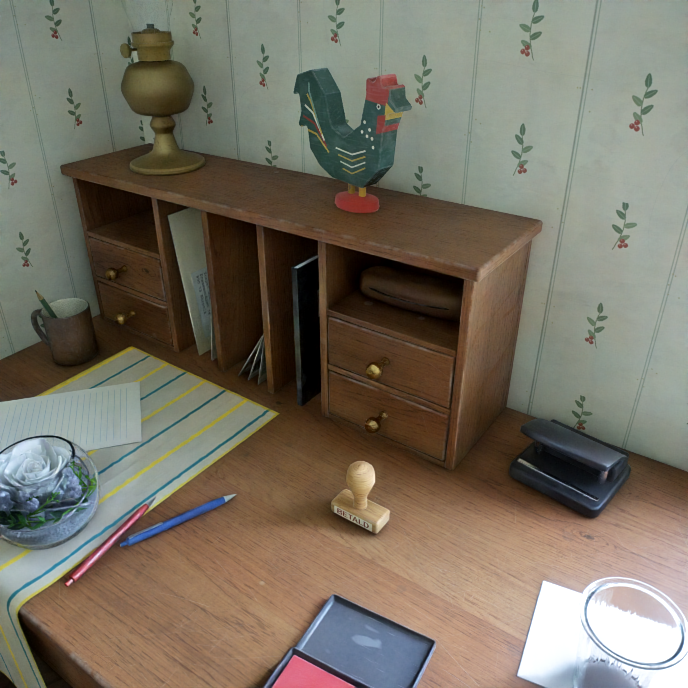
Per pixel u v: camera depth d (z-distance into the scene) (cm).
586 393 84.4
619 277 75.5
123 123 110.1
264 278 83.8
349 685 53.3
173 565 66.0
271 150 98.6
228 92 98.7
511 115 75.0
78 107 102.3
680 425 78.6
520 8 69.4
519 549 67.8
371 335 76.9
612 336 79.0
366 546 68.3
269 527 70.6
